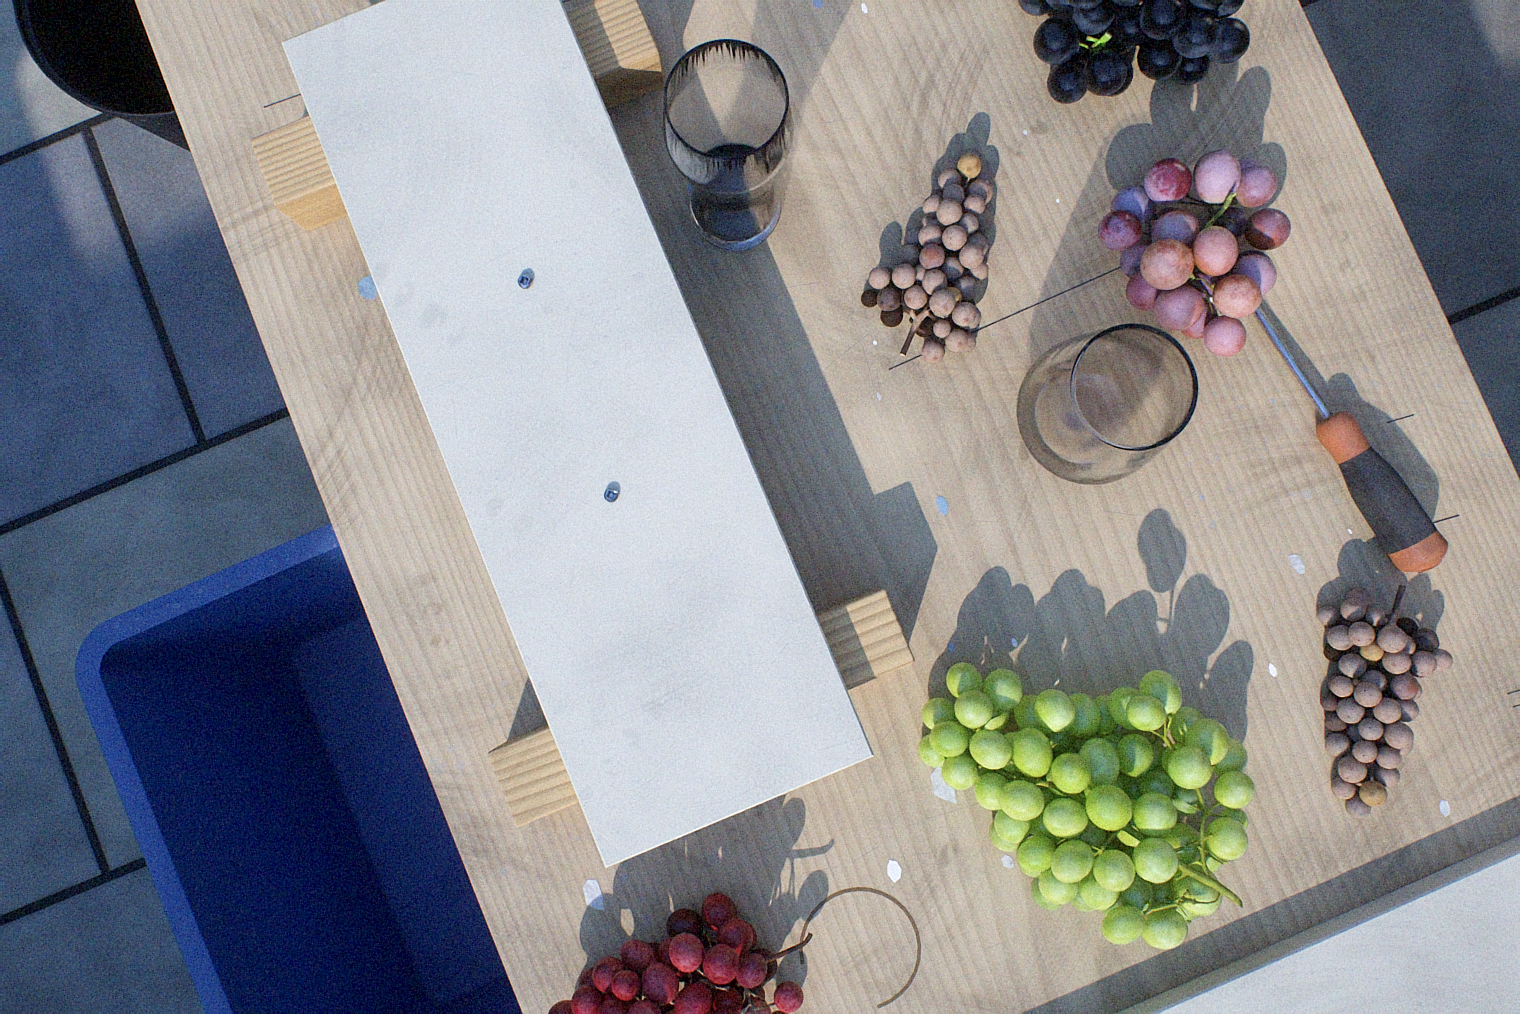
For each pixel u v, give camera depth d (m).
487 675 0.650
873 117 0.673
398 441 0.660
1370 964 0.620
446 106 0.608
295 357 0.663
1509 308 1.395
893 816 0.644
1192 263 0.592
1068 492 0.657
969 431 0.660
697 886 0.642
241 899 1.078
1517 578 0.653
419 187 0.605
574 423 0.596
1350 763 0.626
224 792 1.124
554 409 0.596
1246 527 0.656
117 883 1.348
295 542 1.025
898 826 0.644
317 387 0.662
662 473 0.594
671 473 0.594
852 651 0.606
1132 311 0.664
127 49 1.315
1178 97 0.674
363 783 1.352
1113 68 0.626
